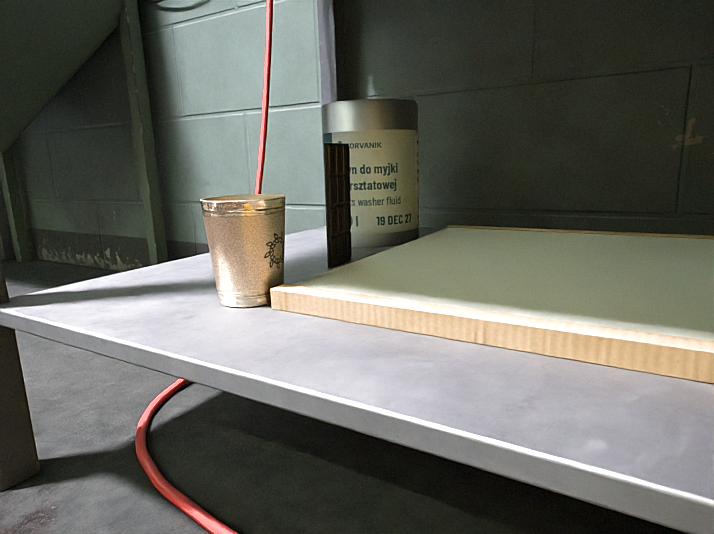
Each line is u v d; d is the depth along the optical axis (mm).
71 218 1879
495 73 978
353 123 800
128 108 1581
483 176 1029
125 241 1729
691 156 840
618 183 904
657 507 226
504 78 971
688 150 841
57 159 1849
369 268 590
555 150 948
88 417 750
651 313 396
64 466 630
